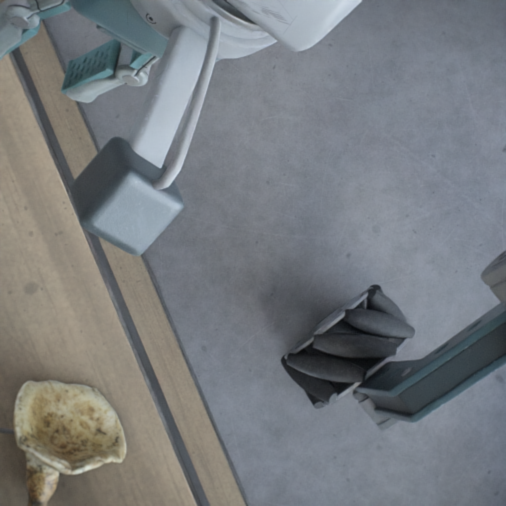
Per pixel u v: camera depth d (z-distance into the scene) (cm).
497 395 129.9
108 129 131.9
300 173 132.3
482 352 96.2
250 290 130.2
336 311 121.6
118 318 60.0
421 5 135.8
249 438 127.9
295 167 132.4
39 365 59.4
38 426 55.7
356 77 134.2
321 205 131.9
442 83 134.6
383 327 117.7
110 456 55.8
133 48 40.3
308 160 132.5
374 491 127.8
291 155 132.5
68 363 59.5
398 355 130.0
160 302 115.0
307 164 132.5
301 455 127.9
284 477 127.5
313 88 133.7
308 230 131.4
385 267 131.3
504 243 132.3
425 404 99.7
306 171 132.4
